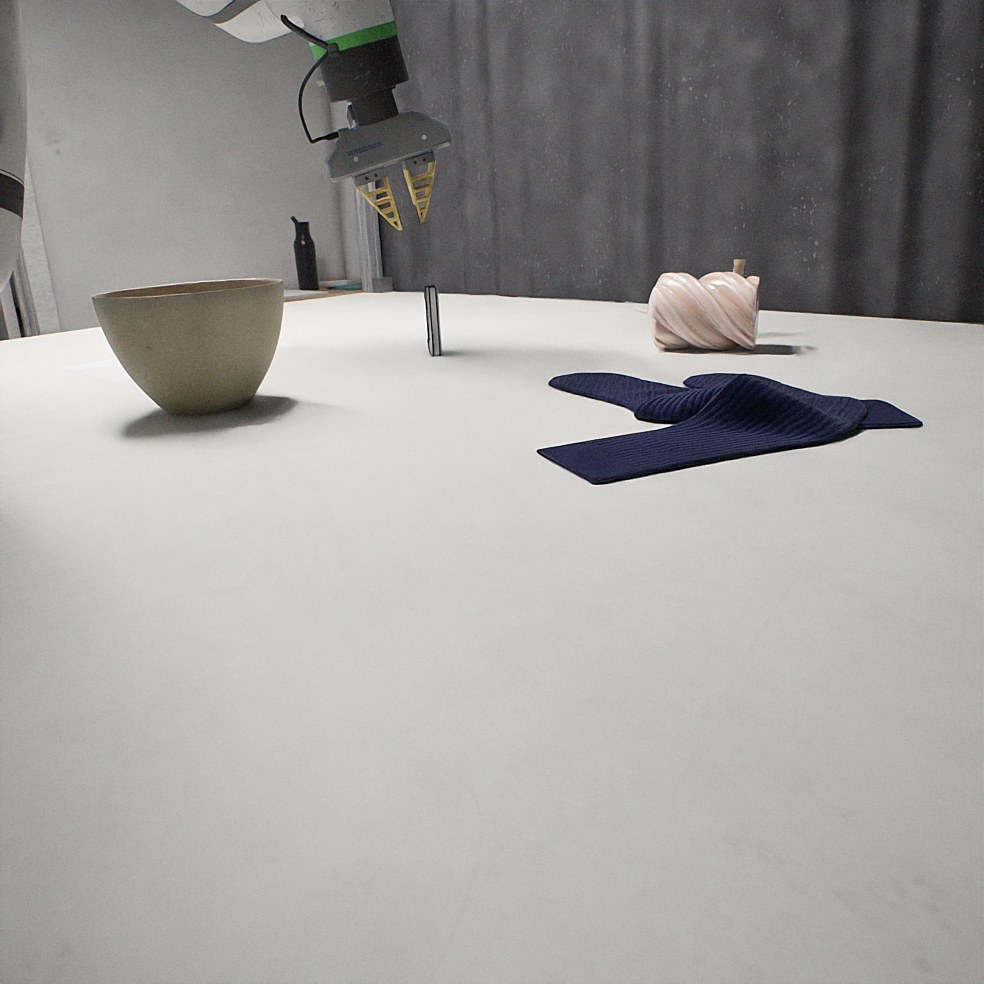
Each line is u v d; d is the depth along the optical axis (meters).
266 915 0.207
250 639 0.351
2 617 0.381
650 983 0.183
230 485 0.564
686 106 1.357
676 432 0.625
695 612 0.355
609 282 1.574
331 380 0.923
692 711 0.285
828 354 0.935
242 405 0.807
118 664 0.335
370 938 0.199
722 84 1.299
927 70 1.085
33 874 0.223
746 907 0.203
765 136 1.271
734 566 0.398
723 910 0.202
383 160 0.984
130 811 0.248
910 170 1.132
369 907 0.209
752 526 0.446
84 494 0.561
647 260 1.488
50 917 0.208
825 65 1.178
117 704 0.306
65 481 0.594
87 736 0.286
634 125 1.433
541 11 1.520
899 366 0.852
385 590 0.392
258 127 2.725
